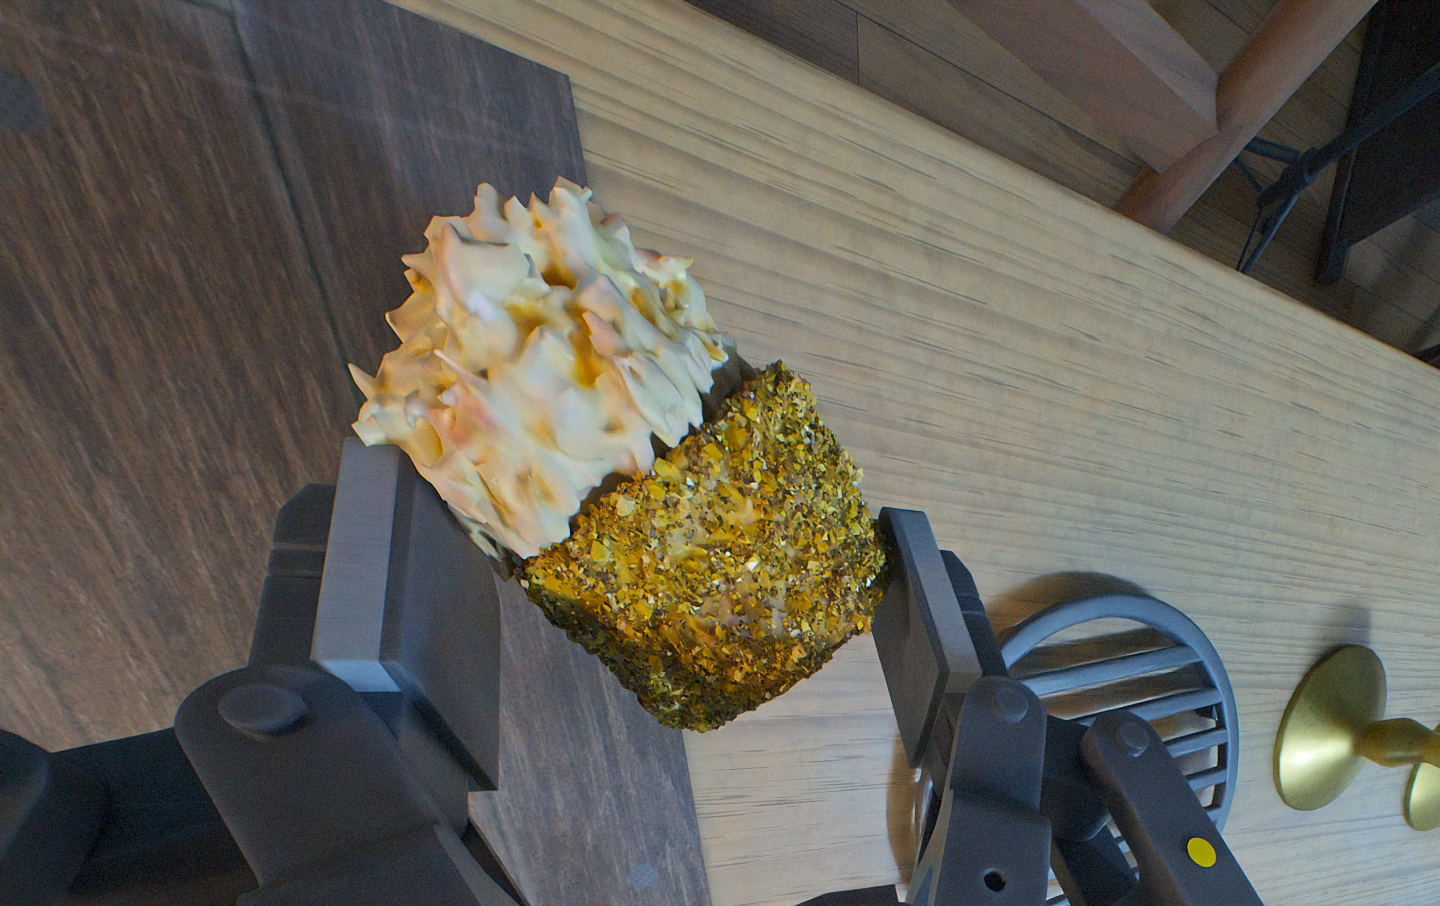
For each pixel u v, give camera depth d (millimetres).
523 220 54
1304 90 877
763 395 65
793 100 141
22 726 124
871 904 61
